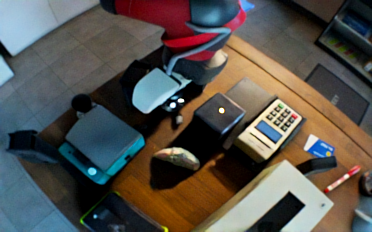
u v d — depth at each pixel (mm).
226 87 662
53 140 565
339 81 1855
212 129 542
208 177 560
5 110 1532
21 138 415
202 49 339
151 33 1901
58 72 1694
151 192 536
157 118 611
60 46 1800
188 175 559
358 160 602
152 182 545
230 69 688
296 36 2032
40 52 1766
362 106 1774
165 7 297
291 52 1937
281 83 684
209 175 562
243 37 1956
